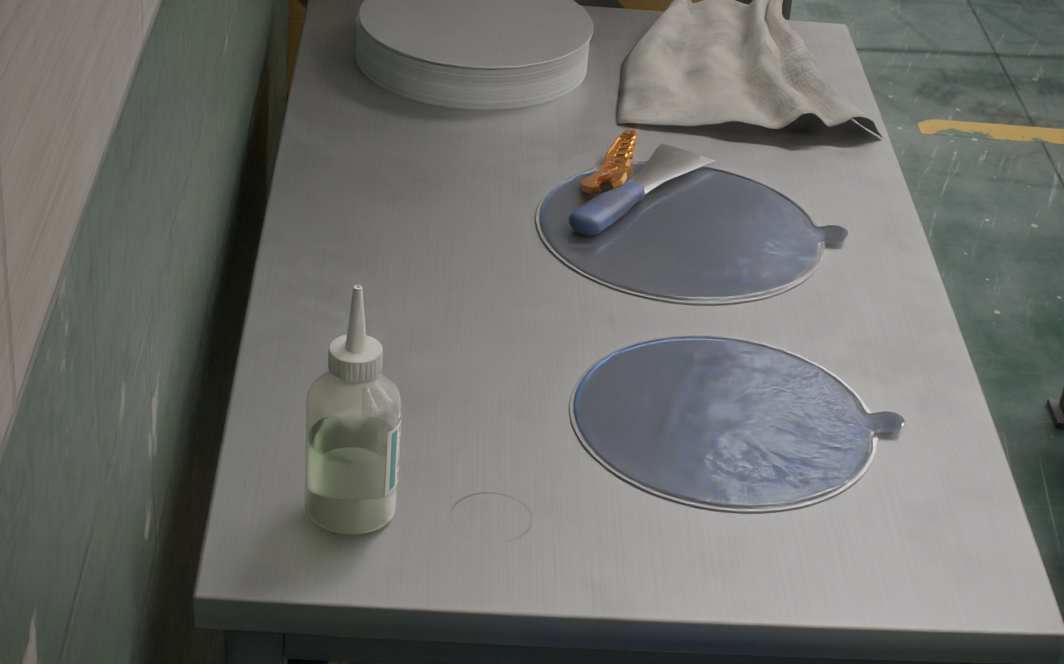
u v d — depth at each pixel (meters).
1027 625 1.388
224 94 1.777
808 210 1.881
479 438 1.532
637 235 1.811
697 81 2.058
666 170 1.902
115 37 1.140
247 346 1.615
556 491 1.483
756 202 1.882
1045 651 1.390
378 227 1.793
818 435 1.565
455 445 1.522
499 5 2.114
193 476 1.702
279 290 1.691
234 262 1.974
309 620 1.363
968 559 1.447
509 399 1.579
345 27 2.155
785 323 1.706
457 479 1.486
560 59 2.017
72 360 1.063
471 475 1.492
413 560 1.402
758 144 1.990
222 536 1.408
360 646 1.403
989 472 1.542
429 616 1.363
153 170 1.341
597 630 1.371
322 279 1.711
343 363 1.358
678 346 1.659
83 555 1.132
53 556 1.033
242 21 1.899
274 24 2.284
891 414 1.589
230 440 1.506
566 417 1.564
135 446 1.329
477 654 1.408
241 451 1.495
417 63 1.993
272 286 1.696
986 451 1.566
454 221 1.812
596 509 1.468
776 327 1.700
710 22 2.163
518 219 1.824
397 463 1.413
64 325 1.032
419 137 1.947
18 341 0.912
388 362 1.611
